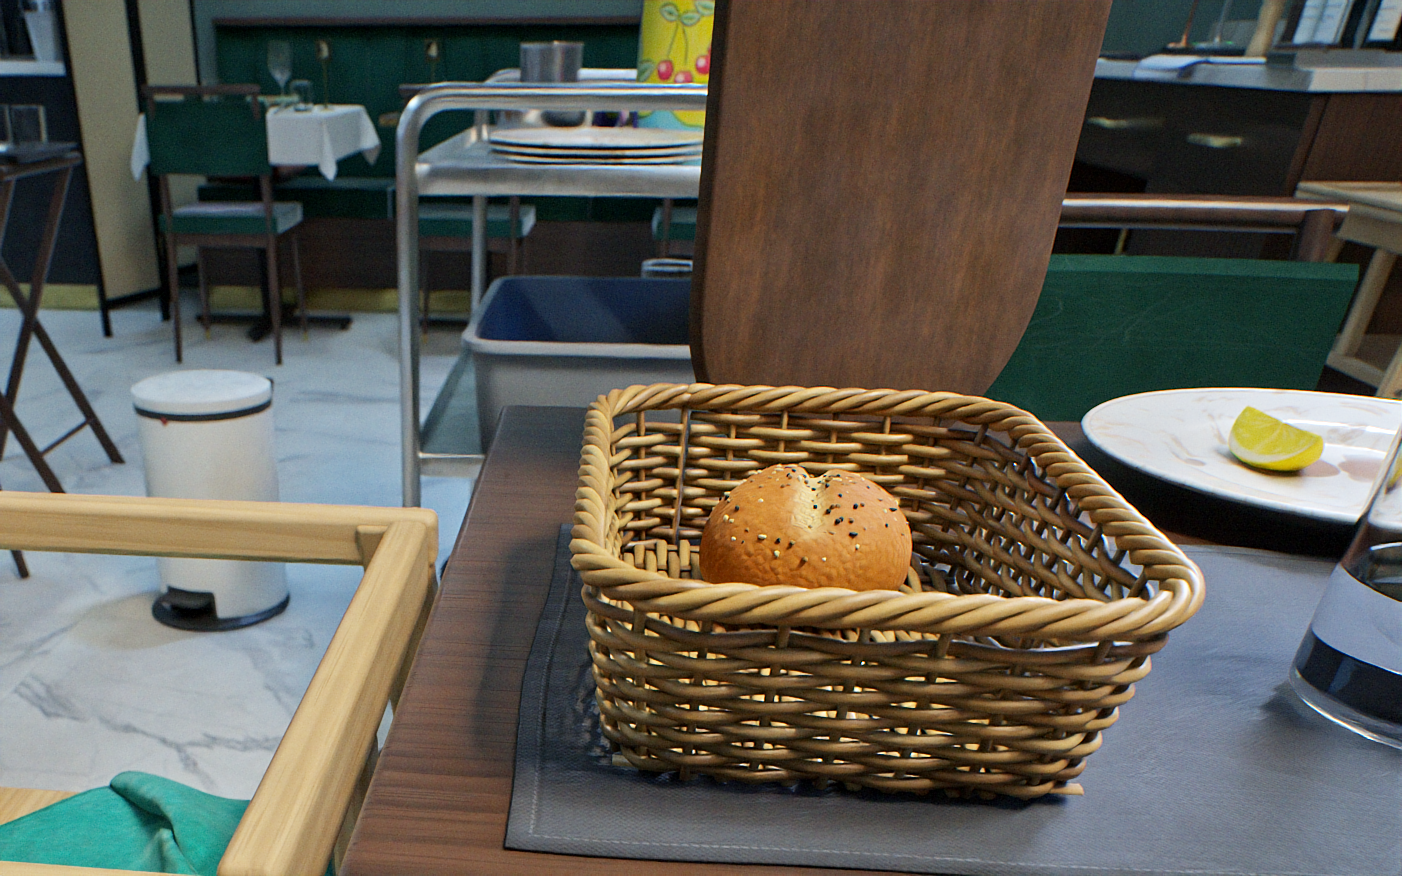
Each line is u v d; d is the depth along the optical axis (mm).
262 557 657
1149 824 371
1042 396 1058
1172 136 2382
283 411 3744
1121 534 386
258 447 2218
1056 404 1061
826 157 578
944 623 331
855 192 592
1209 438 700
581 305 1886
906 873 352
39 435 3516
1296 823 372
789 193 582
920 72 570
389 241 4951
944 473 531
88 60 4250
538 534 596
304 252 5017
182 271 5333
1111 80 2702
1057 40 584
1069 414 1065
